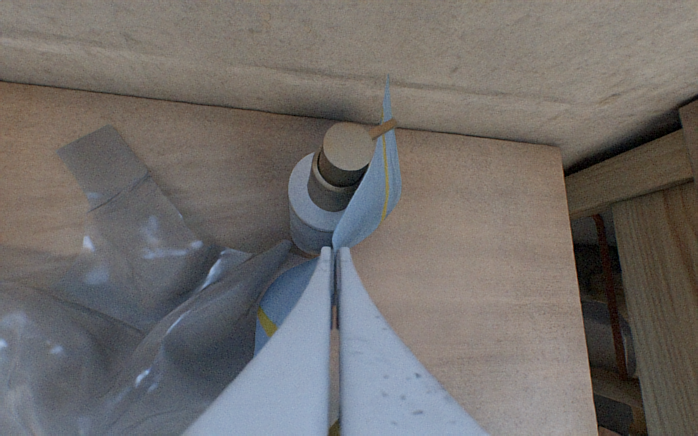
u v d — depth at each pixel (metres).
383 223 0.363
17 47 0.275
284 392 0.066
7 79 0.317
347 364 0.074
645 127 0.397
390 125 0.152
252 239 0.330
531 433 0.346
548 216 0.409
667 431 0.380
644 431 0.571
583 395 0.367
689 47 0.268
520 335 0.367
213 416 0.061
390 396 0.066
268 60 0.288
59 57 0.286
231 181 0.339
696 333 0.358
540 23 0.246
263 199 0.341
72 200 0.305
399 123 0.390
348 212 0.130
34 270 0.287
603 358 1.053
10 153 0.303
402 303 0.348
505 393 0.349
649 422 0.399
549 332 0.375
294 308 0.089
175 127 0.339
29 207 0.297
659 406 0.390
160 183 0.324
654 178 0.391
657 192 0.405
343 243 0.167
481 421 0.338
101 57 0.286
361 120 0.384
